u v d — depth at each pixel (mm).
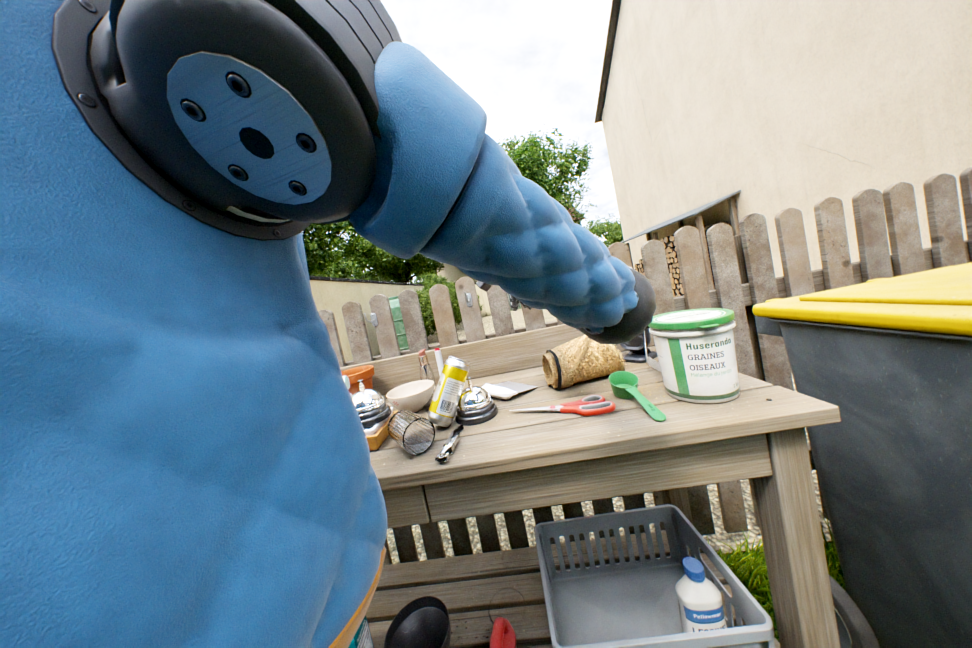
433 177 142
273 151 127
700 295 992
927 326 446
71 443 97
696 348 499
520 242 192
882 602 630
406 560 1140
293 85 109
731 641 512
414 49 143
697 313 554
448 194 148
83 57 118
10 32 103
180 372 123
